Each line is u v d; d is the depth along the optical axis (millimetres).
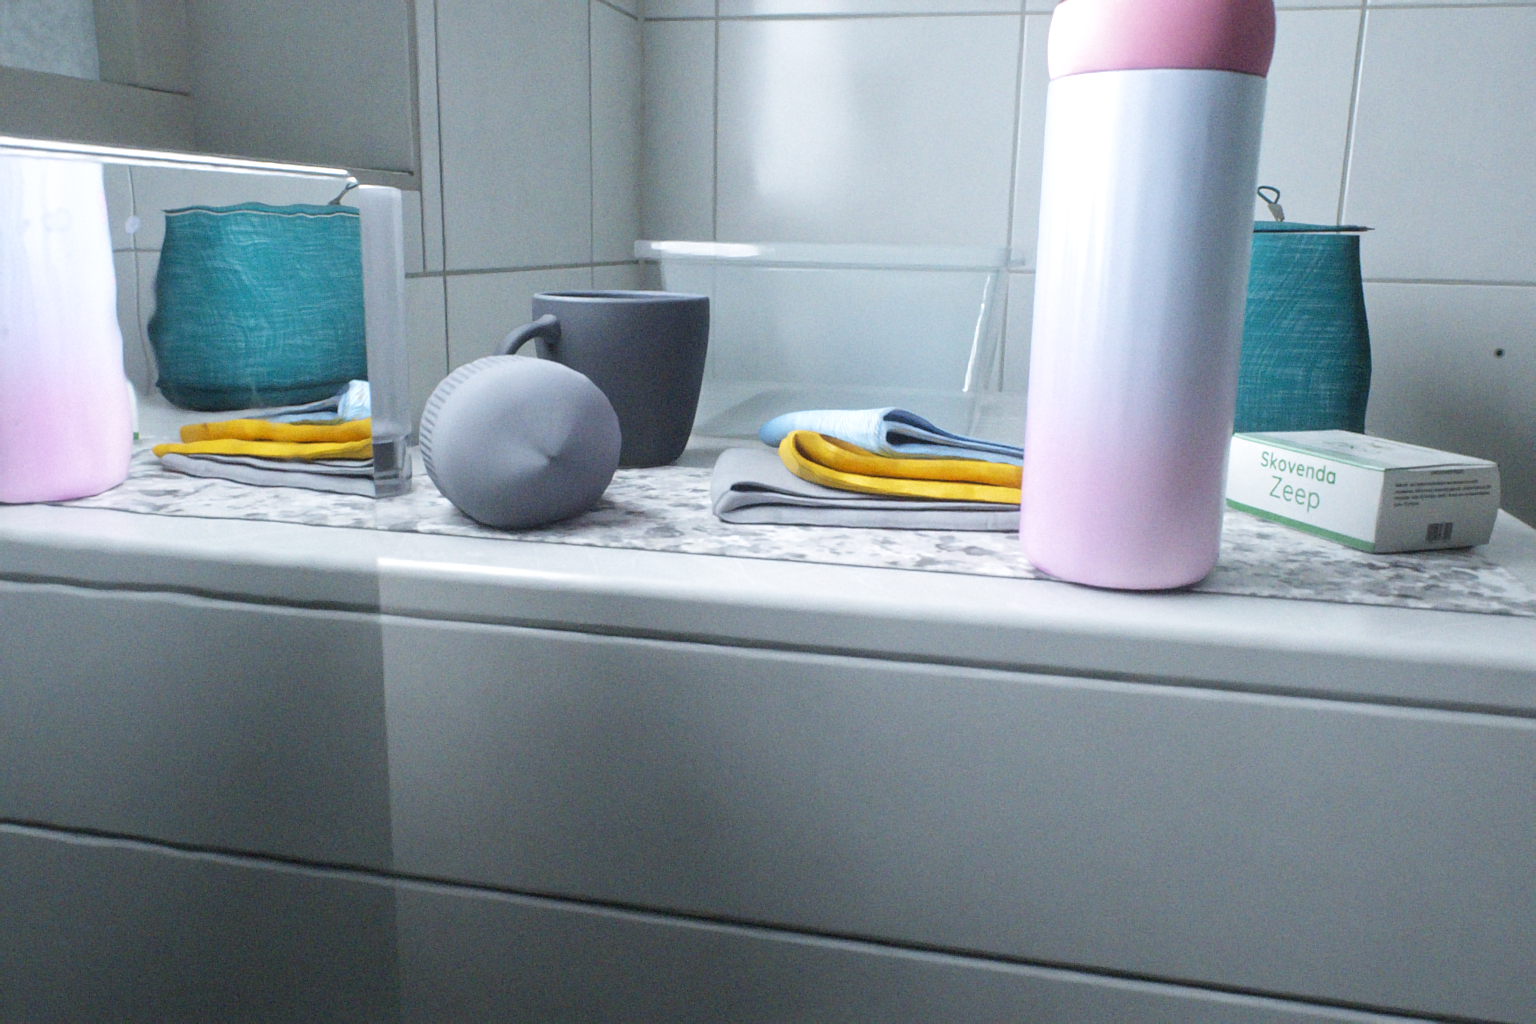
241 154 719
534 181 860
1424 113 937
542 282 885
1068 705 403
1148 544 415
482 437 472
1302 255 635
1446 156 940
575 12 912
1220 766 397
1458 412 975
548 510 487
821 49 1022
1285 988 408
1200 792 400
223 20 704
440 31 717
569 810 452
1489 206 941
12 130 597
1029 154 1004
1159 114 385
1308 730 388
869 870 431
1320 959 403
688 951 454
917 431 552
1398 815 388
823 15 1017
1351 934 399
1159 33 380
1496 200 939
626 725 440
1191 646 391
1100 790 407
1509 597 424
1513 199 936
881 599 414
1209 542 424
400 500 540
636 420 606
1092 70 395
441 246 735
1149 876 410
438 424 484
